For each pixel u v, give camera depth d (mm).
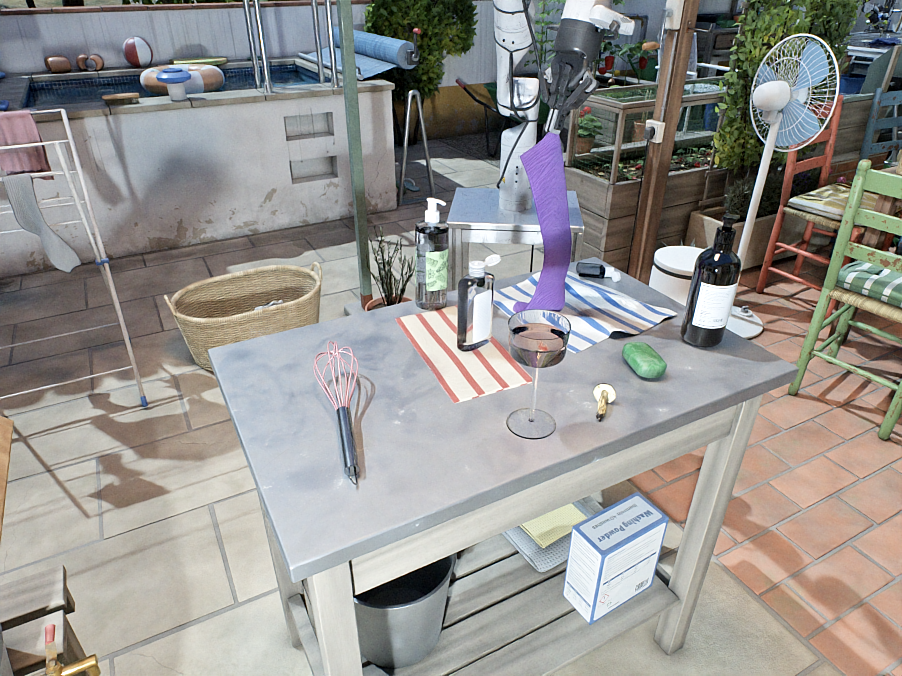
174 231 3649
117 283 3277
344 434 888
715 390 1024
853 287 2131
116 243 3532
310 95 3637
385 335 1181
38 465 2079
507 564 1483
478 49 5777
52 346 2733
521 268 3415
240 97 3469
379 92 3836
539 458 885
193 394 2423
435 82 5563
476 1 5563
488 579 1447
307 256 3571
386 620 1151
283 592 1414
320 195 3961
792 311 2980
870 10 5267
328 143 3833
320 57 3861
